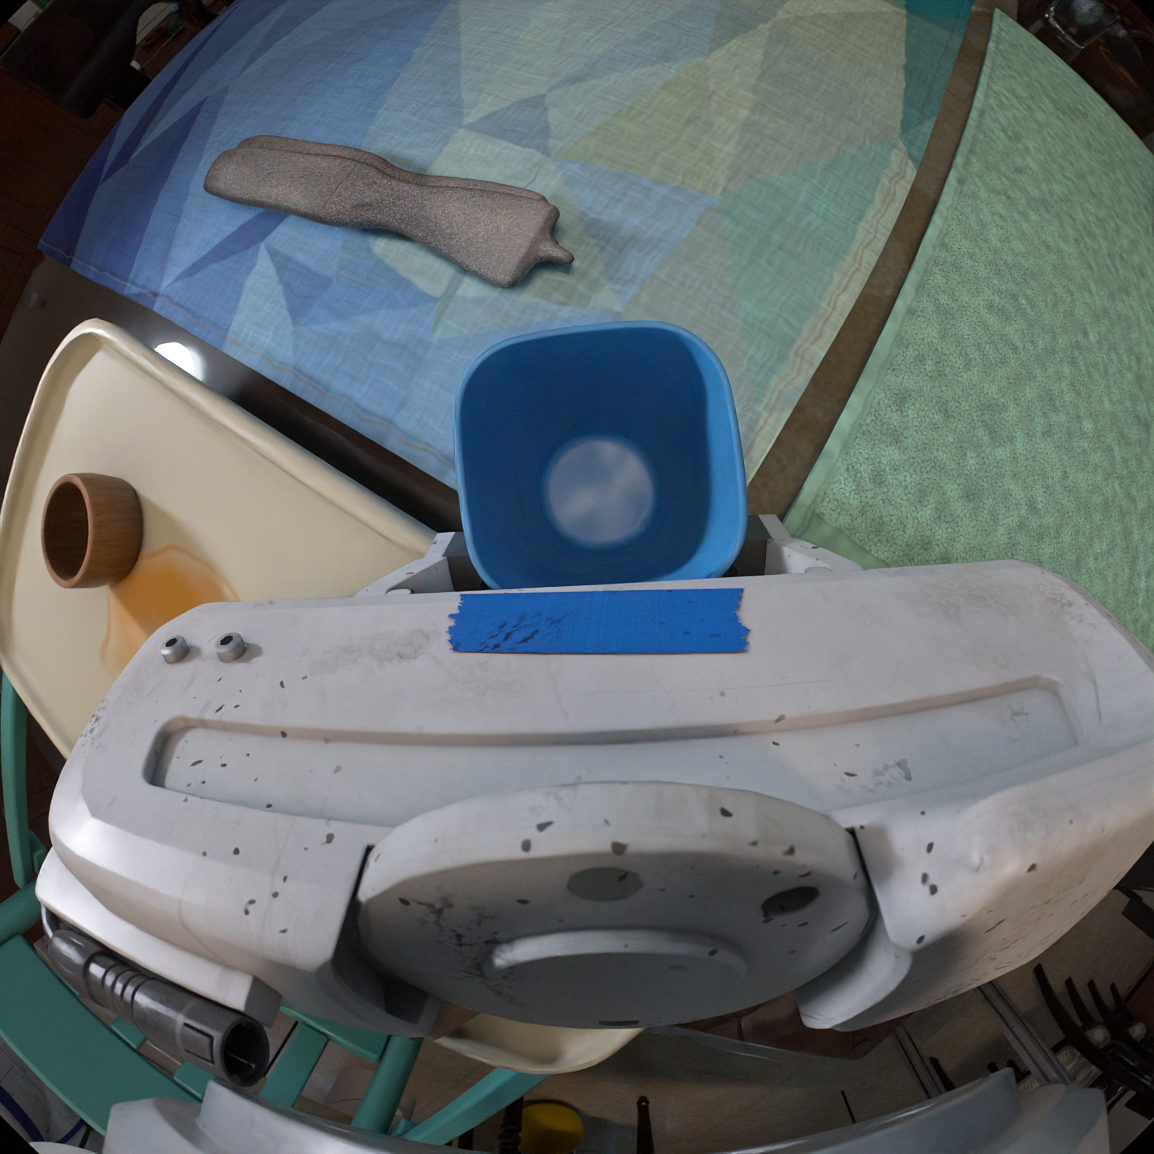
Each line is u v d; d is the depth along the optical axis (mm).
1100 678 58
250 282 221
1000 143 194
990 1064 1037
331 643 90
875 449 214
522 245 198
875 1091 1062
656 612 90
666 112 208
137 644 181
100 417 176
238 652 87
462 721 72
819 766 62
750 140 208
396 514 165
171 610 179
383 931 51
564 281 217
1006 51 180
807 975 58
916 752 61
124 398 175
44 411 173
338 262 219
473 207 196
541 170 213
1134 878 456
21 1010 117
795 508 217
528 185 214
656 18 202
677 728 69
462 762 69
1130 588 210
